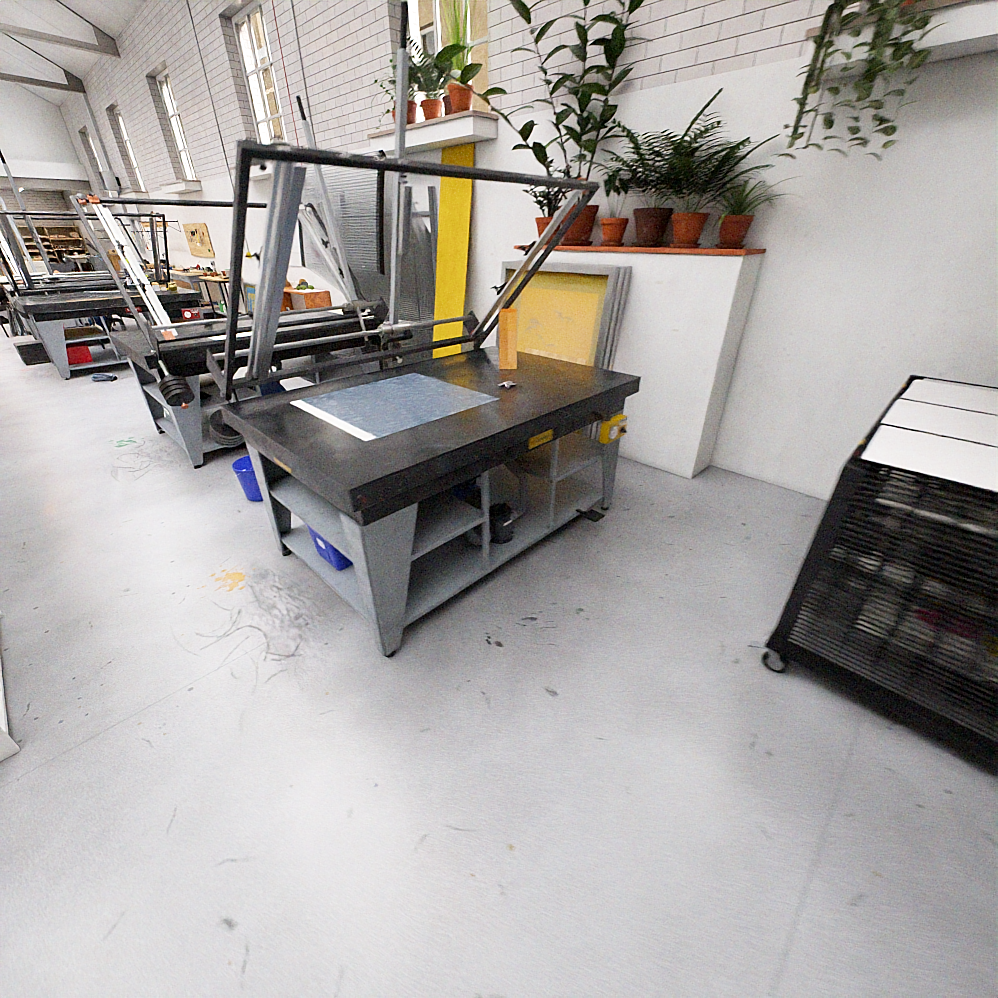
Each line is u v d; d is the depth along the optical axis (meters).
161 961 1.160
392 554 1.774
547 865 1.334
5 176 13.176
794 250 2.771
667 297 3.051
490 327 3.179
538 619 2.182
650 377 3.340
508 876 1.312
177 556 2.611
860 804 1.475
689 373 3.133
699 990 1.114
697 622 2.163
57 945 1.186
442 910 1.246
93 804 1.479
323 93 5.215
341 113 5.127
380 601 1.817
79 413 4.683
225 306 8.684
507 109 3.730
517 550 2.439
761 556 2.602
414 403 2.206
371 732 1.690
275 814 1.452
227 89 6.625
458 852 1.363
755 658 1.980
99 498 3.183
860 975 1.136
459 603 2.277
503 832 1.408
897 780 1.539
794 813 1.452
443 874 1.316
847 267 2.631
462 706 1.782
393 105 4.557
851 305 2.680
